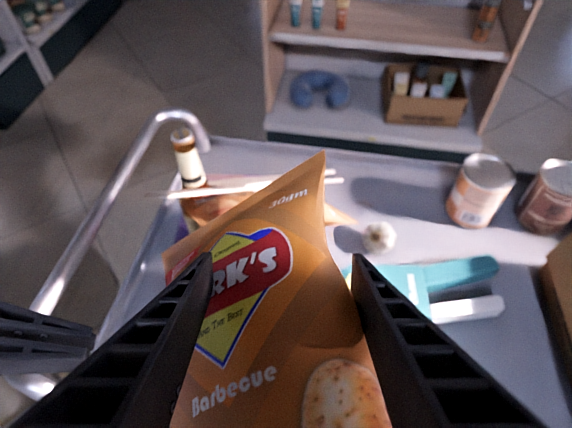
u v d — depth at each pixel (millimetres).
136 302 580
